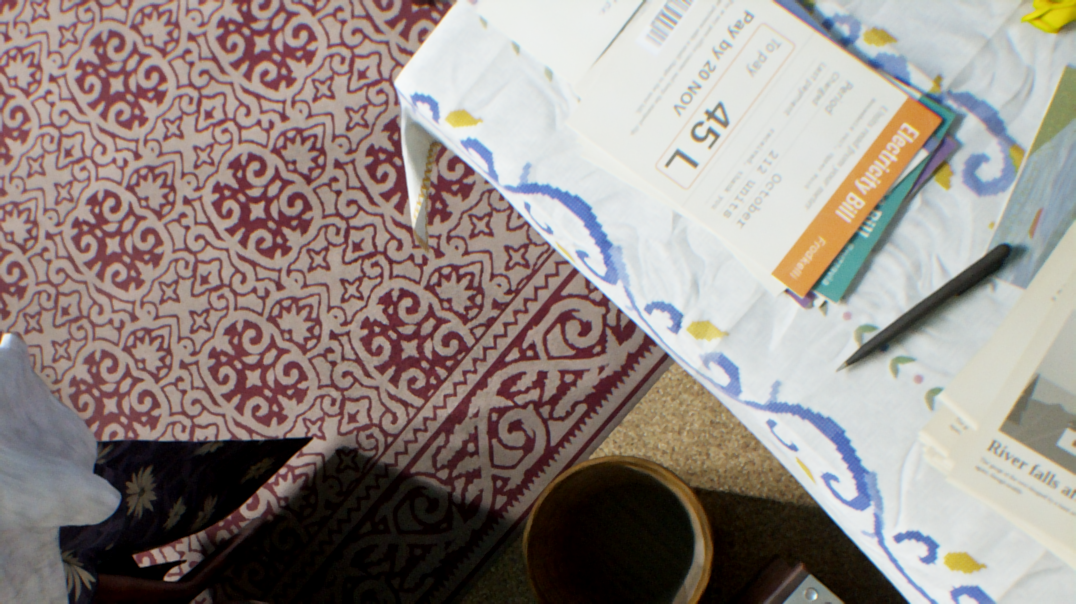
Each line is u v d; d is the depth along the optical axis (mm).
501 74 810
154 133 1710
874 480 769
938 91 734
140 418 1760
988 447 677
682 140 773
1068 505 668
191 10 1676
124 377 1761
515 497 1616
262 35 1651
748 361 784
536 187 812
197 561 1756
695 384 1541
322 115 1638
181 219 1712
